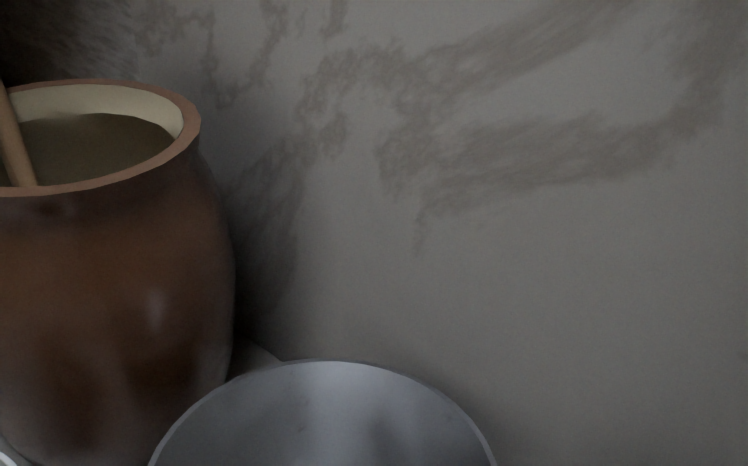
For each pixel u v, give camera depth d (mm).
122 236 279
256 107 343
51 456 325
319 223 345
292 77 317
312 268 364
